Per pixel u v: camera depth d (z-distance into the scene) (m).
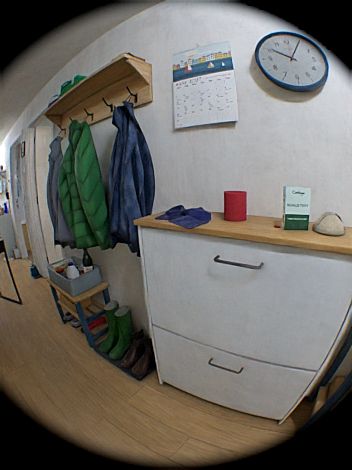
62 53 1.088
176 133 0.916
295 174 0.681
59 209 1.421
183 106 0.846
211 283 0.704
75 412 0.782
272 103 0.646
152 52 0.847
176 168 0.964
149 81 0.889
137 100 0.963
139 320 1.425
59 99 1.085
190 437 0.687
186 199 0.975
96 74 0.858
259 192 0.781
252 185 0.790
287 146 0.669
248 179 0.793
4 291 2.040
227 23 0.587
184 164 0.936
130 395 0.989
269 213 0.778
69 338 1.462
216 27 0.624
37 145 2.127
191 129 0.870
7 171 2.945
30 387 0.862
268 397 0.667
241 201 0.702
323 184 0.625
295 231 0.579
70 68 1.273
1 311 1.631
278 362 0.614
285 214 0.583
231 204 0.710
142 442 0.649
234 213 0.713
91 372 1.144
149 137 1.004
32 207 2.271
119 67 0.829
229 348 0.726
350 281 0.433
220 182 0.863
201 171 0.898
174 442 0.656
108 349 1.350
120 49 0.949
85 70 1.168
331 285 0.471
